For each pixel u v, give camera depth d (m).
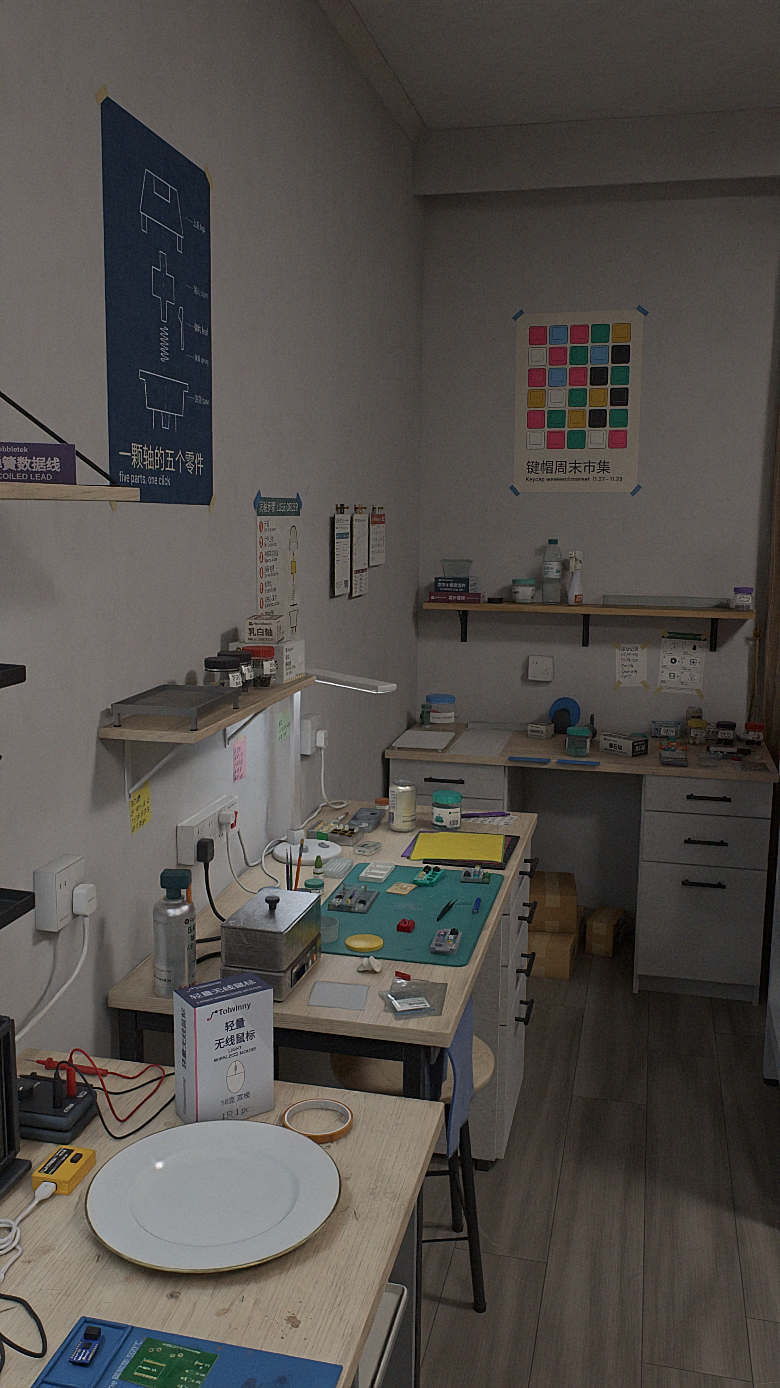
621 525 3.852
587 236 3.734
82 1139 1.329
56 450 1.235
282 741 2.624
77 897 1.617
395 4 2.719
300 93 2.528
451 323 3.879
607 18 2.783
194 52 1.967
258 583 2.408
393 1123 1.371
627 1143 2.706
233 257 2.187
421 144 3.630
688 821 3.411
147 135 1.805
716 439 3.739
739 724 3.864
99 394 1.694
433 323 3.893
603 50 2.977
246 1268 1.107
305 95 2.563
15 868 1.530
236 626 2.298
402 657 3.846
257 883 2.301
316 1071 2.642
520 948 2.728
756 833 3.370
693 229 3.656
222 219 2.125
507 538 3.948
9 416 1.464
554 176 3.552
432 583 4.034
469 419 3.915
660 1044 3.210
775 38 2.889
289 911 1.808
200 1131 1.314
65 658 1.633
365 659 3.349
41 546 1.555
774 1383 1.965
